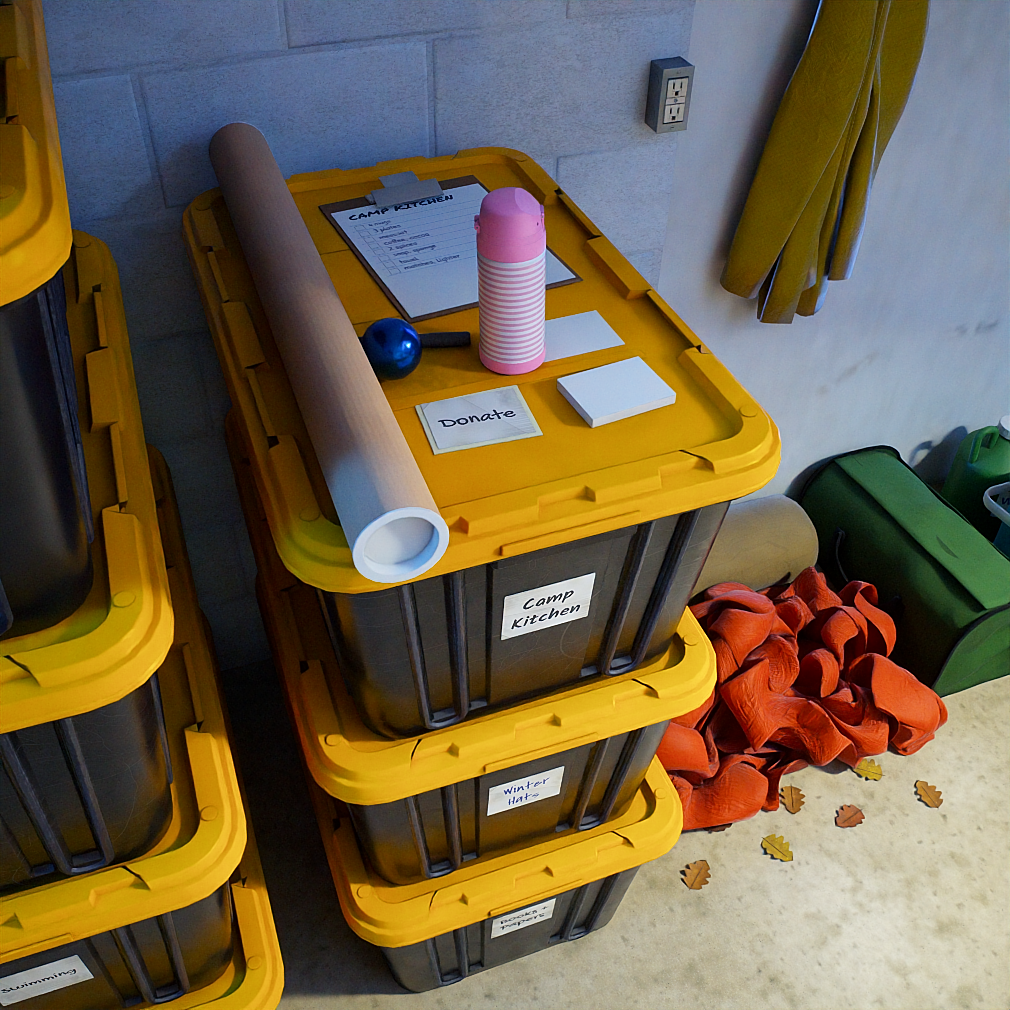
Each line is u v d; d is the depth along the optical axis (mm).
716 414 1070
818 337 2121
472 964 1667
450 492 976
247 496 1494
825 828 1897
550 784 1338
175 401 1691
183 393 1687
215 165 1347
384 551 866
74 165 1396
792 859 1848
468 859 1432
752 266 1843
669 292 1908
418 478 874
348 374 961
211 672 1280
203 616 1792
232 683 2125
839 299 2071
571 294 1239
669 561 1116
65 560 812
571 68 1555
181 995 1298
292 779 1961
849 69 1612
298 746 1615
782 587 2265
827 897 1798
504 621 1079
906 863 1846
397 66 1462
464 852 1425
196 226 1329
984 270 2163
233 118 1430
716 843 1873
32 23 891
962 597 2006
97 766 928
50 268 623
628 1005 1659
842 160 1738
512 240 1006
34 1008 1188
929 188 1962
